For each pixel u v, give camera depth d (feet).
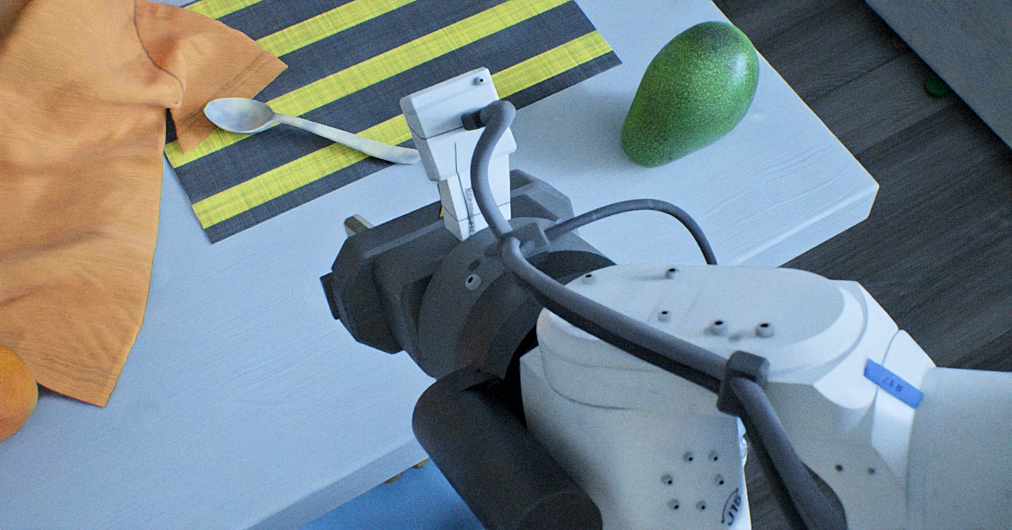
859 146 5.855
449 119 1.826
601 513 1.598
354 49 2.983
